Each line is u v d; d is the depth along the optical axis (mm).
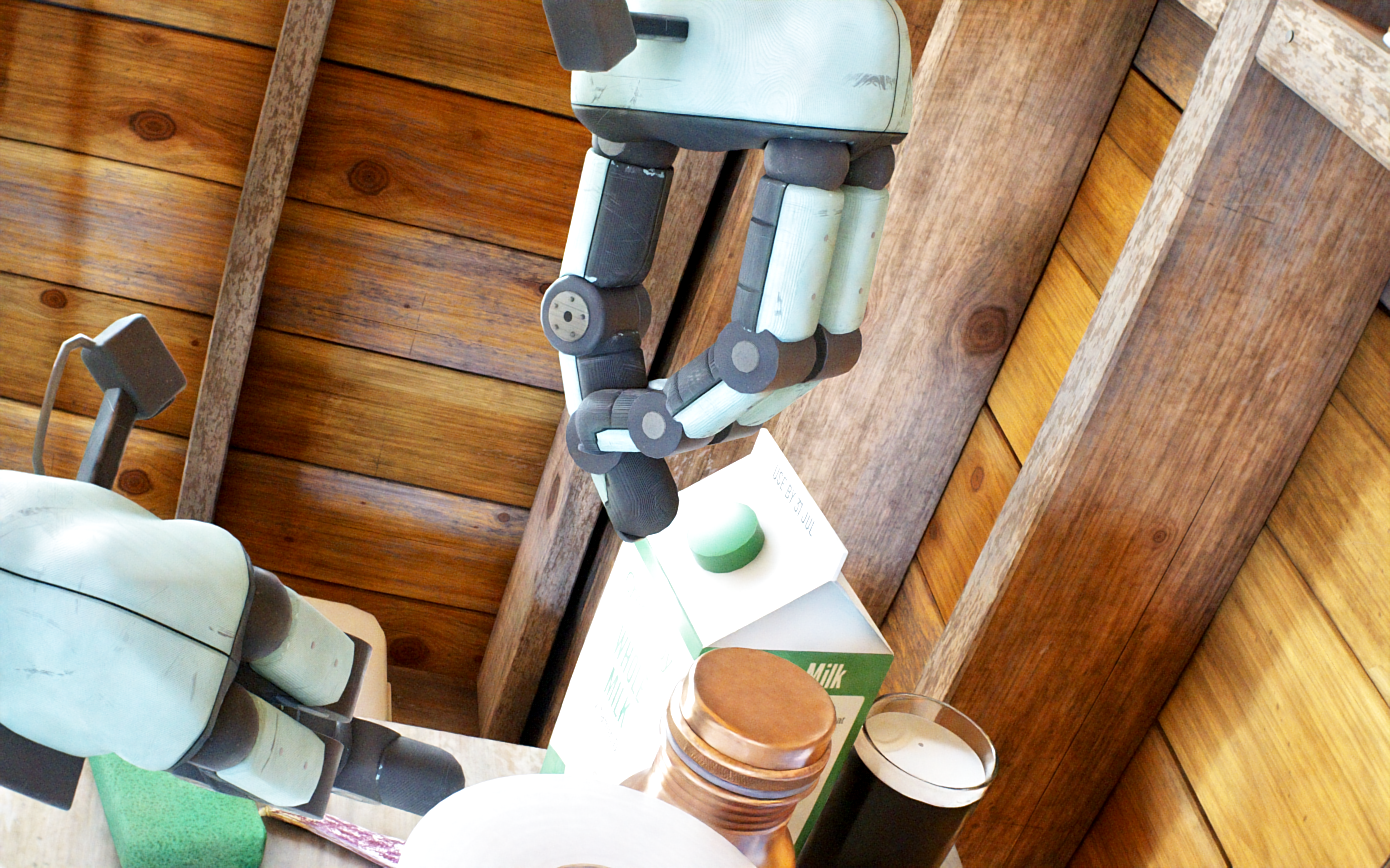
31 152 1717
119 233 1784
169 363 451
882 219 534
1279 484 965
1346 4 810
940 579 1413
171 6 1661
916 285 1331
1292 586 944
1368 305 909
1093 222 1276
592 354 562
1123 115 1259
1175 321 896
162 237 1795
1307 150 852
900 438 1404
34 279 1798
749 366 512
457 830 493
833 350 535
